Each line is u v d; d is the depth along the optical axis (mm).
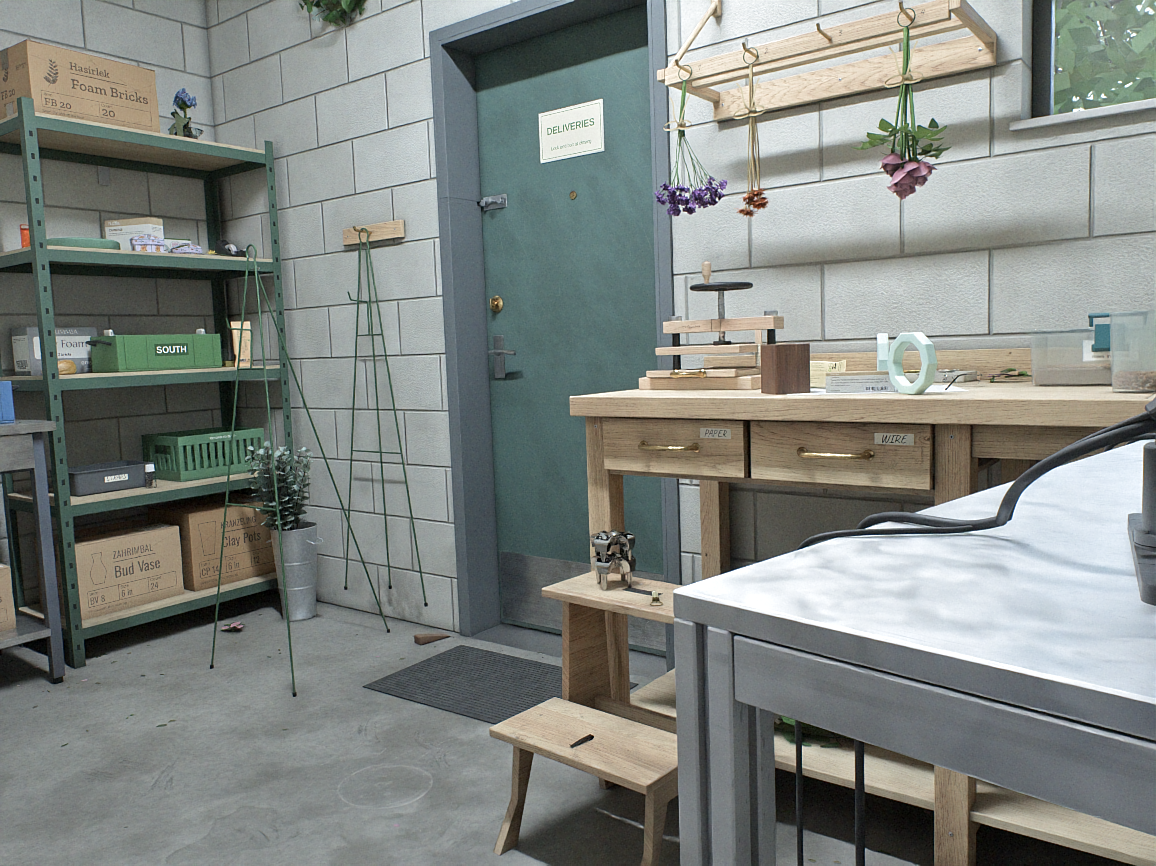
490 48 3046
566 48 2884
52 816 2033
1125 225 1890
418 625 3349
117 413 3547
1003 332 2052
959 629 416
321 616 3511
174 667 2990
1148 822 337
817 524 2369
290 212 3580
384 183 3237
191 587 3421
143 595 3258
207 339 3419
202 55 3787
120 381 3108
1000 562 533
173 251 3491
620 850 1811
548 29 2885
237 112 3727
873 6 2154
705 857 508
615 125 2802
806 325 2334
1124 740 341
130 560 3215
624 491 2919
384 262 3278
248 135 3697
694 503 2589
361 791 2095
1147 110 1847
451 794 2065
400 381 3290
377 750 2308
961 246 2088
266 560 3645
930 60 2068
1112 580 486
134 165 3565
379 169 3246
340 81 3325
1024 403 1461
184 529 3409
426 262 3148
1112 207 1901
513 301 3123
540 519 3148
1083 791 353
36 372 3160
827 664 434
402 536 3367
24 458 2762
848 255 2249
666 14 2491
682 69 2096
